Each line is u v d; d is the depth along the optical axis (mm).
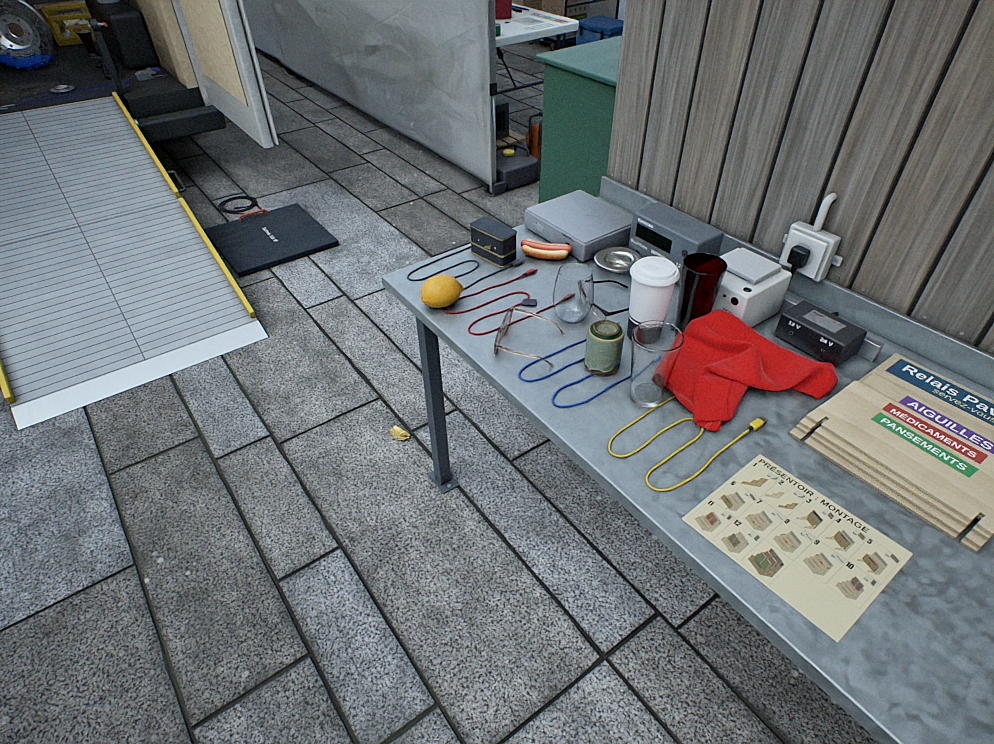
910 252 1218
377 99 4292
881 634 831
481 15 3047
